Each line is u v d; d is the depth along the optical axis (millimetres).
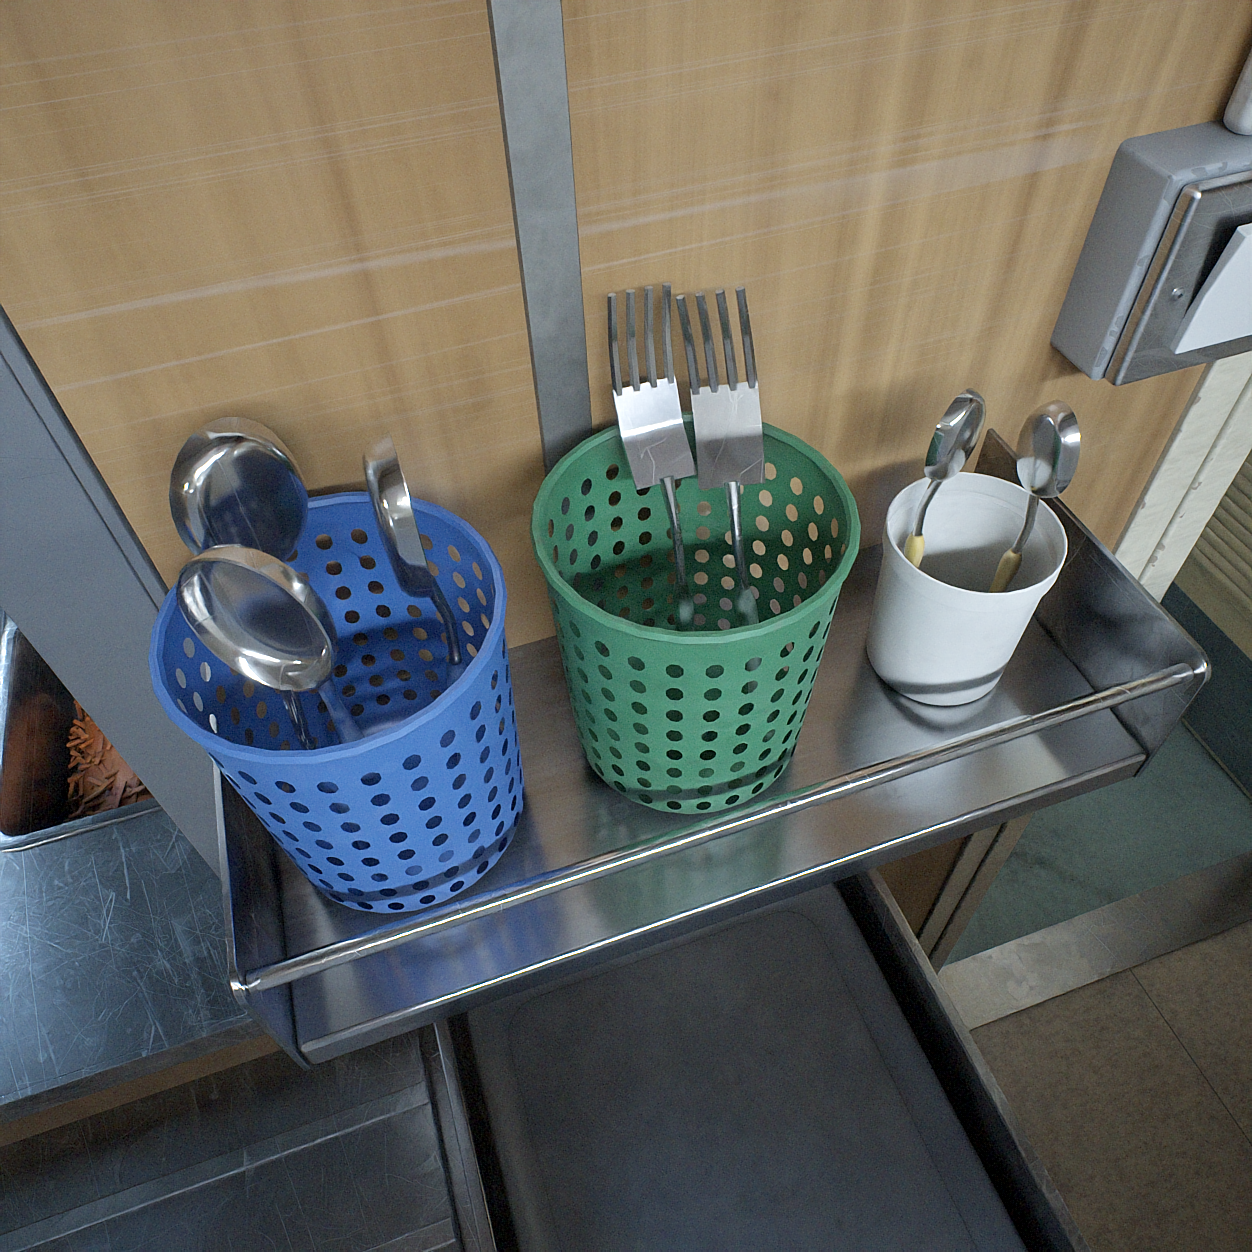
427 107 280
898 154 342
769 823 404
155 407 320
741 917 766
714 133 314
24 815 797
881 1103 676
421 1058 714
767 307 372
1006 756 421
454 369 347
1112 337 402
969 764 419
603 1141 667
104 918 705
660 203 326
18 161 257
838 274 372
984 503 424
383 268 311
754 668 392
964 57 324
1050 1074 1444
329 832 315
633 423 358
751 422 357
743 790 387
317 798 296
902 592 401
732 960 745
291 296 308
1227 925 1577
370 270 310
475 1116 665
